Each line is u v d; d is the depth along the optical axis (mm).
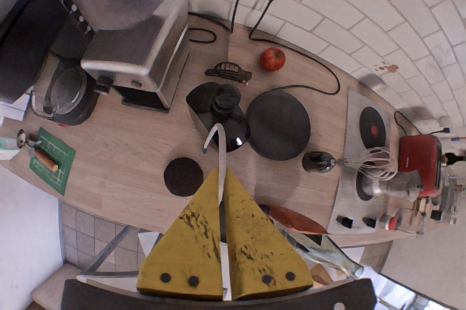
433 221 764
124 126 361
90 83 303
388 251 1807
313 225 267
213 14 398
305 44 449
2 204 342
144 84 223
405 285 1258
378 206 535
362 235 522
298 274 68
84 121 334
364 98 523
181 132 392
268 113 423
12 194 441
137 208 365
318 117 475
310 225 265
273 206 357
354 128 503
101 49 170
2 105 159
